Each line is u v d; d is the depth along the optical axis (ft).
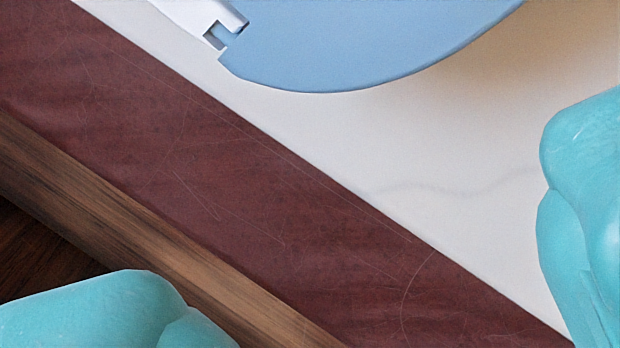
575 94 0.797
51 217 2.480
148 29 0.893
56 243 2.483
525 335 2.052
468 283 2.041
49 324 0.282
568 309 0.265
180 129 2.098
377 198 0.895
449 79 0.824
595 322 0.249
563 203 0.257
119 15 0.896
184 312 0.292
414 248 2.045
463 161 0.853
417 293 2.090
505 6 0.655
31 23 2.100
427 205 0.882
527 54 0.795
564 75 0.793
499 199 0.858
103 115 2.144
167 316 0.286
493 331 2.072
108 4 0.895
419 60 0.691
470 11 0.664
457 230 0.883
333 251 2.111
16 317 0.288
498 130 0.830
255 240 2.162
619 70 0.777
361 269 2.108
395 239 2.050
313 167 2.037
